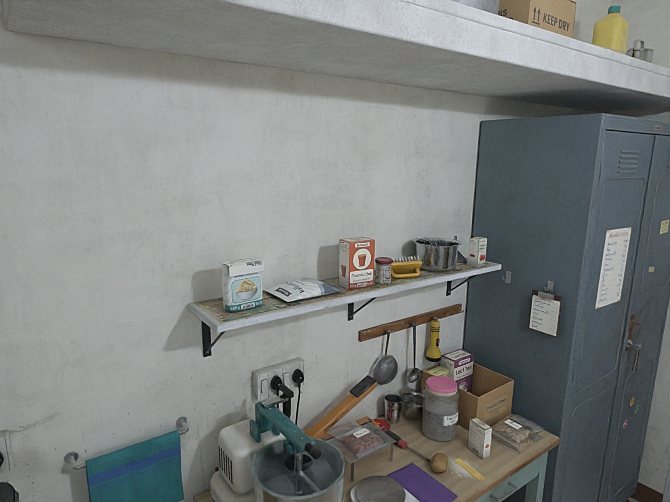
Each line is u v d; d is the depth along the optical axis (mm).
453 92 1754
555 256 1677
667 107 2174
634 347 2036
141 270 1185
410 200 1720
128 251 1158
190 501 1392
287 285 1350
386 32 942
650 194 1841
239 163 1292
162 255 1210
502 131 1791
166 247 1213
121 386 1208
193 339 1304
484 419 1721
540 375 1781
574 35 2173
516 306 1830
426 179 1751
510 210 1803
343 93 1457
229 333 1369
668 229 2026
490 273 1910
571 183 1601
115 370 1191
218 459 1424
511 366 1881
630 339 1983
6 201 992
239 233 1330
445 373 1886
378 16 924
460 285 1994
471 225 1965
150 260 1194
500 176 1821
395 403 1737
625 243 1781
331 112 1443
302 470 1149
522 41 1212
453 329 2020
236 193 1303
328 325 1591
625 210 1729
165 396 1285
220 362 1368
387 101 1570
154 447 1219
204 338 1317
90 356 1149
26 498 1120
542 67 1285
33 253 1038
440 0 1015
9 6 786
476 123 1866
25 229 1021
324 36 953
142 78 1107
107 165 1095
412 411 1778
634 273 1875
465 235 1953
